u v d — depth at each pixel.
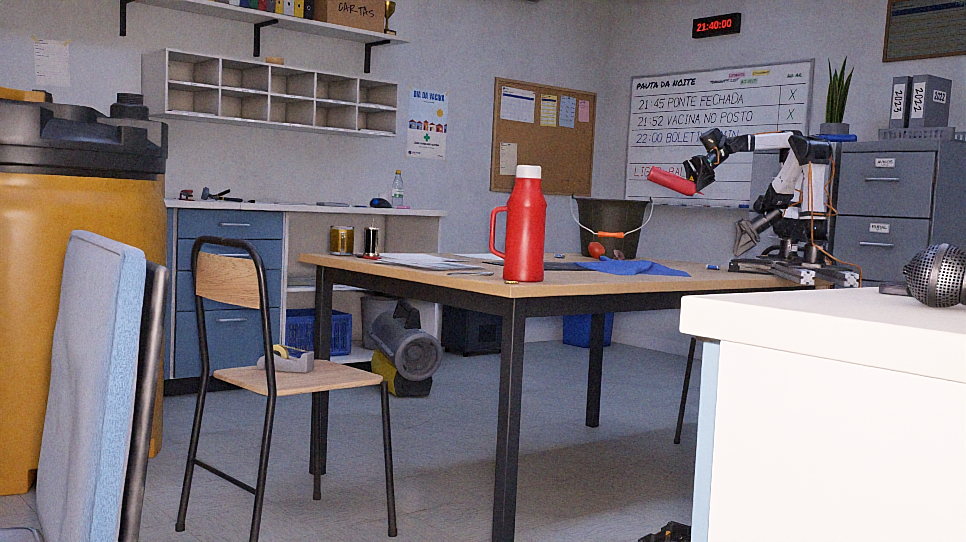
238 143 4.878
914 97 4.590
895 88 4.663
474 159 5.901
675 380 5.198
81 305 1.113
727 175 5.785
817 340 0.639
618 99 6.505
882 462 0.606
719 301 0.702
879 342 0.605
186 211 4.124
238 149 4.881
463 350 5.619
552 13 6.214
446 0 5.649
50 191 2.818
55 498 1.204
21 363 2.801
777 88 5.506
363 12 4.985
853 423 0.620
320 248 5.199
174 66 4.618
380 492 2.993
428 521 2.747
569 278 2.577
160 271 1.033
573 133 6.423
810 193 2.972
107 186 2.952
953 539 0.572
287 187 5.081
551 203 6.369
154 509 2.749
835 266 3.001
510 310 2.332
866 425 0.613
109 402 1.003
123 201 2.998
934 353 0.578
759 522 0.678
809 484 0.646
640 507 2.971
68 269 1.279
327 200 5.247
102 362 1.015
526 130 6.142
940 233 4.227
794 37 5.435
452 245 5.850
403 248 5.316
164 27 4.582
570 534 2.697
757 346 0.678
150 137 3.172
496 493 2.384
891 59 4.974
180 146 4.684
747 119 5.668
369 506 2.854
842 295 0.802
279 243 4.426
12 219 2.755
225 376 2.505
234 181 4.883
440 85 5.678
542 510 2.894
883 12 5.024
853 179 4.442
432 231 5.094
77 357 1.112
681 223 6.087
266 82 4.622
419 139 5.613
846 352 0.622
